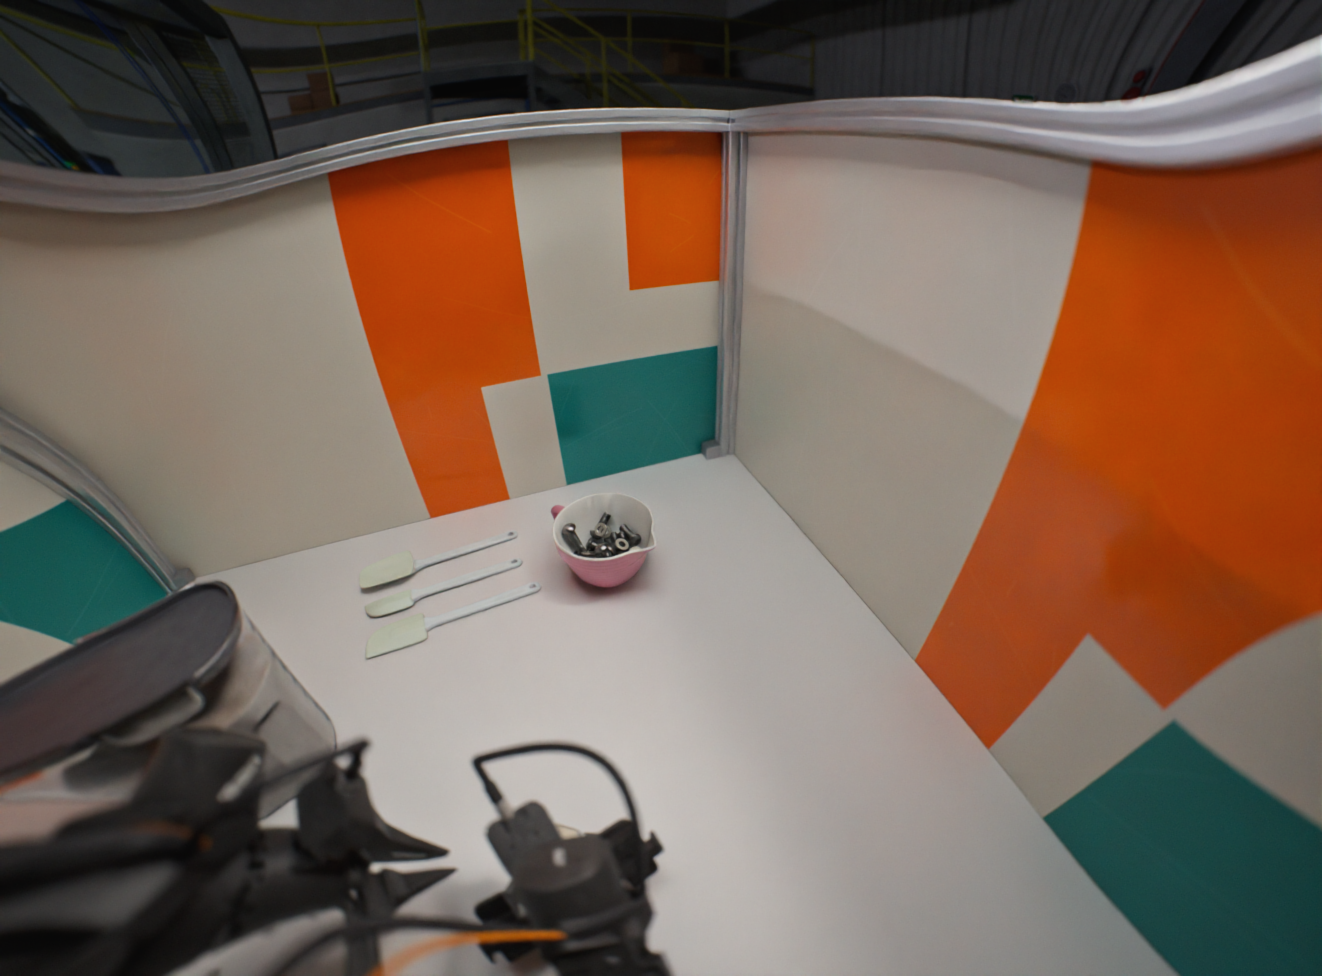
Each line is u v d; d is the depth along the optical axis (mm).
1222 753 233
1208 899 257
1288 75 158
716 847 407
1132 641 293
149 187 379
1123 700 300
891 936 320
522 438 795
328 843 203
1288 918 232
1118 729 304
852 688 545
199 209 423
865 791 444
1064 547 351
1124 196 231
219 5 5809
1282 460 189
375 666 561
